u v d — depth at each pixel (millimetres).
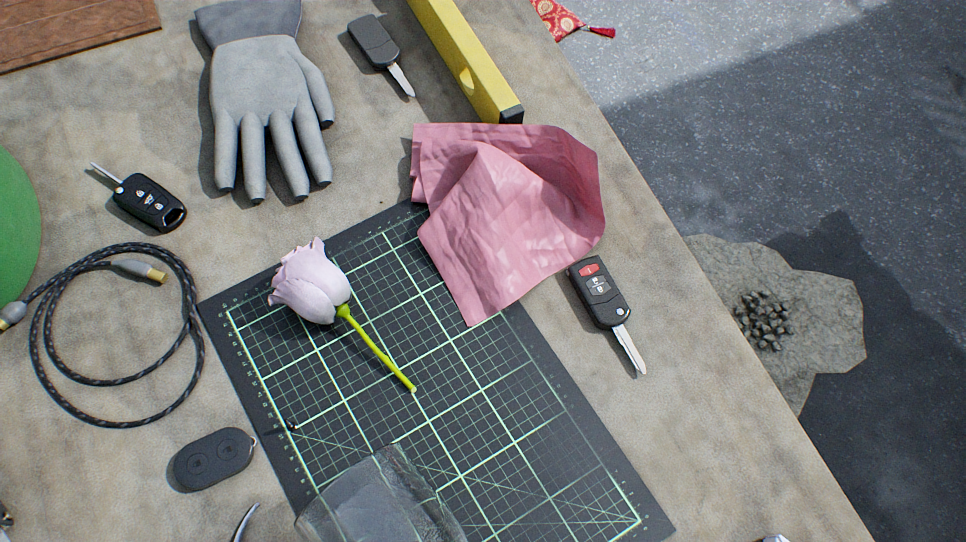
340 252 620
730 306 1486
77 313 591
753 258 1537
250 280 606
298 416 557
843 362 1442
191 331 587
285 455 544
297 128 655
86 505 526
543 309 606
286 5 722
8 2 729
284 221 634
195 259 615
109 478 535
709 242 1551
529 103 700
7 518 508
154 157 659
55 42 708
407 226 633
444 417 561
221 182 630
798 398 1406
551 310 606
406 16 744
